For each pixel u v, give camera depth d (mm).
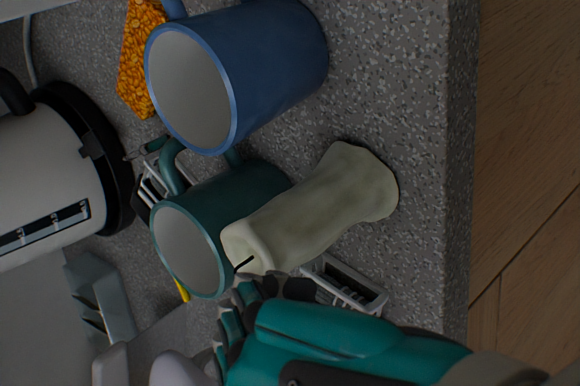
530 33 525
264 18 373
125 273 784
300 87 390
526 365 142
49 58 670
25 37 673
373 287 466
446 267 420
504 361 143
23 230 598
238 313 202
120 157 639
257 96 357
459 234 422
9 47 726
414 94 372
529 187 620
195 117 407
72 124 633
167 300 734
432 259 420
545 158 634
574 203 753
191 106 409
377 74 384
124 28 523
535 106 576
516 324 705
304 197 379
